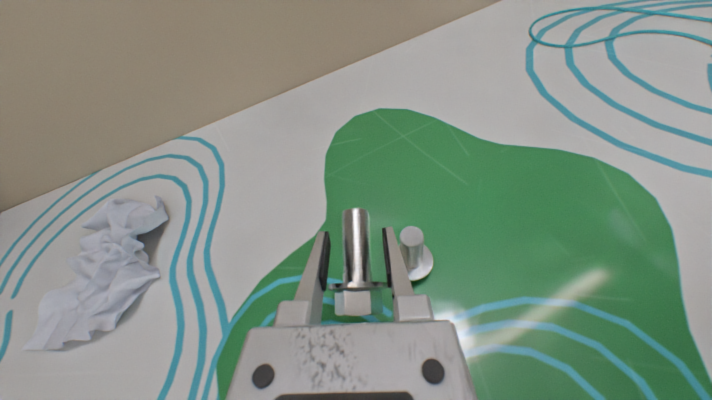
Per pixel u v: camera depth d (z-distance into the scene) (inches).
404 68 15.06
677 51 12.13
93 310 9.74
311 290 4.62
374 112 13.49
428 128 12.24
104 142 13.96
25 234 13.11
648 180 9.14
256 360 3.23
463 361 3.02
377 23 15.14
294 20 13.43
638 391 6.40
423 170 11.02
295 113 14.57
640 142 9.97
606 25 14.00
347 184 11.31
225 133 14.70
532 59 13.57
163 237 11.50
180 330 9.16
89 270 10.70
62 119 12.57
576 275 7.96
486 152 10.95
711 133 9.67
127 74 12.33
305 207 11.05
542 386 6.75
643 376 6.53
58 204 13.91
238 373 3.13
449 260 8.85
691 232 8.05
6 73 10.77
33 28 10.21
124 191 13.56
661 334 6.89
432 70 14.51
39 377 9.13
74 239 12.35
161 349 8.92
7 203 14.21
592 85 11.92
